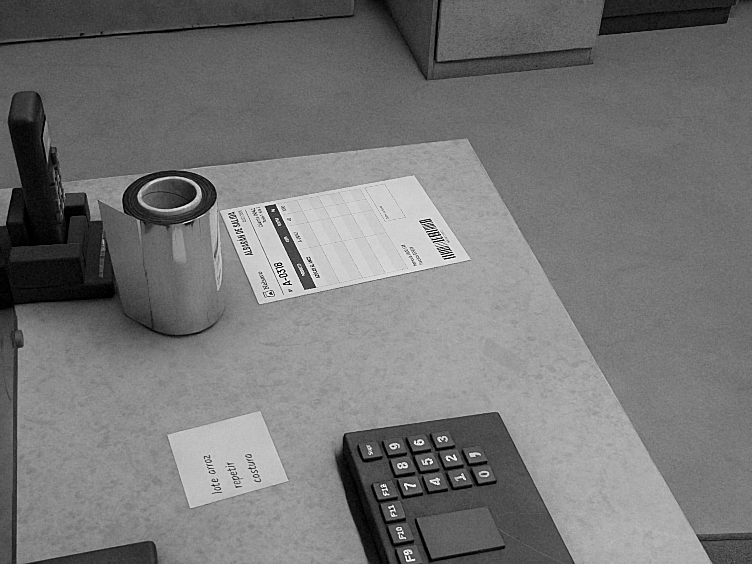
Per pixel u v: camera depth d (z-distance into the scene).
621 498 0.805
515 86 2.743
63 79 2.685
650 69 2.837
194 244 0.863
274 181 1.104
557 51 2.792
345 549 0.761
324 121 2.581
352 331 0.935
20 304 0.946
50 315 0.936
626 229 2.293
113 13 2.819
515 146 2.527
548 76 2.789
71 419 0.845
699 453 1.817
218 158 2.443
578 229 2.287
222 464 0.815
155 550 0.743
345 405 0.867
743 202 2.386
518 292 0.983
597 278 2.163
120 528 0.768
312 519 0.780
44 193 0.904
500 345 0.928
